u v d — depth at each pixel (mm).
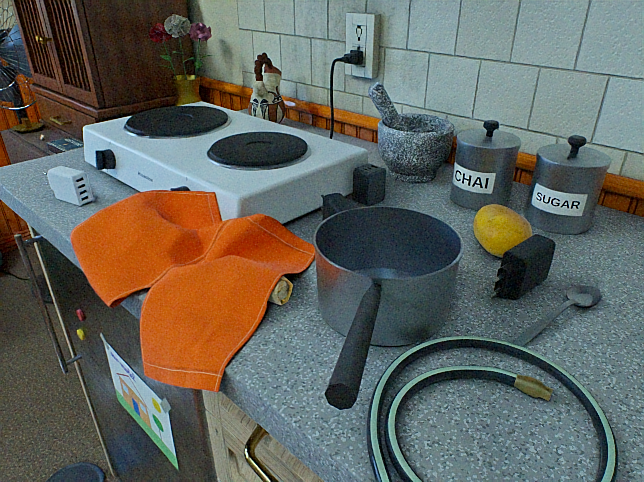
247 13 1167
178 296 538
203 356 473
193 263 610
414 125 887
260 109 1069
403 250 585
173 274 565
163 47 1282
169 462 885
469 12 803
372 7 925
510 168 725
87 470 1372
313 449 395
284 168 701
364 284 448
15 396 1617
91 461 1405
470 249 650
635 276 593
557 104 760
